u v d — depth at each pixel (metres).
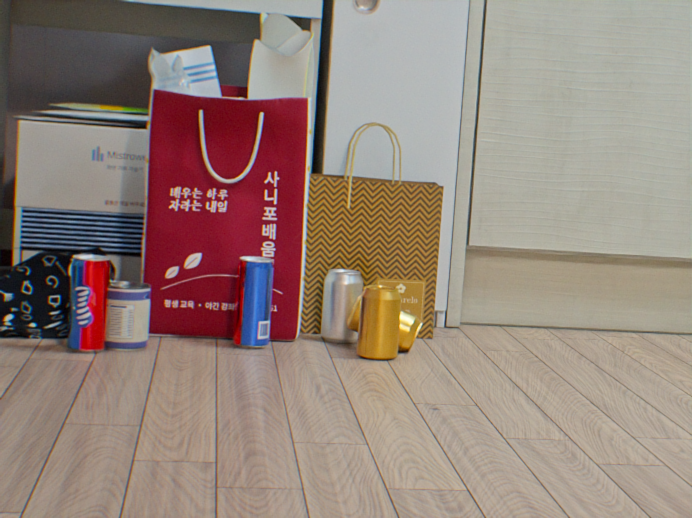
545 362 2.480
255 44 2.453
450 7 2.702
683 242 2.863
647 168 2.833
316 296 2.581
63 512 1.407
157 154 2.401
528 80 2.766
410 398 2.086
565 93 2.784
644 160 2.830
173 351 2.307
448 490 1.601
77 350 2.222
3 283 2.375
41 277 2.431
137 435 1.738
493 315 2.855
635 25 2.799
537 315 2.873
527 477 1.686
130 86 3.174
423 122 2.713
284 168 2.453
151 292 2.415
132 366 2.158
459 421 1.958
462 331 2.752
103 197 2.630
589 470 1.743
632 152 2.823
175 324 2.429
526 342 2.680
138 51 3.170
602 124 2.805
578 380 2.335
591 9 2.778
